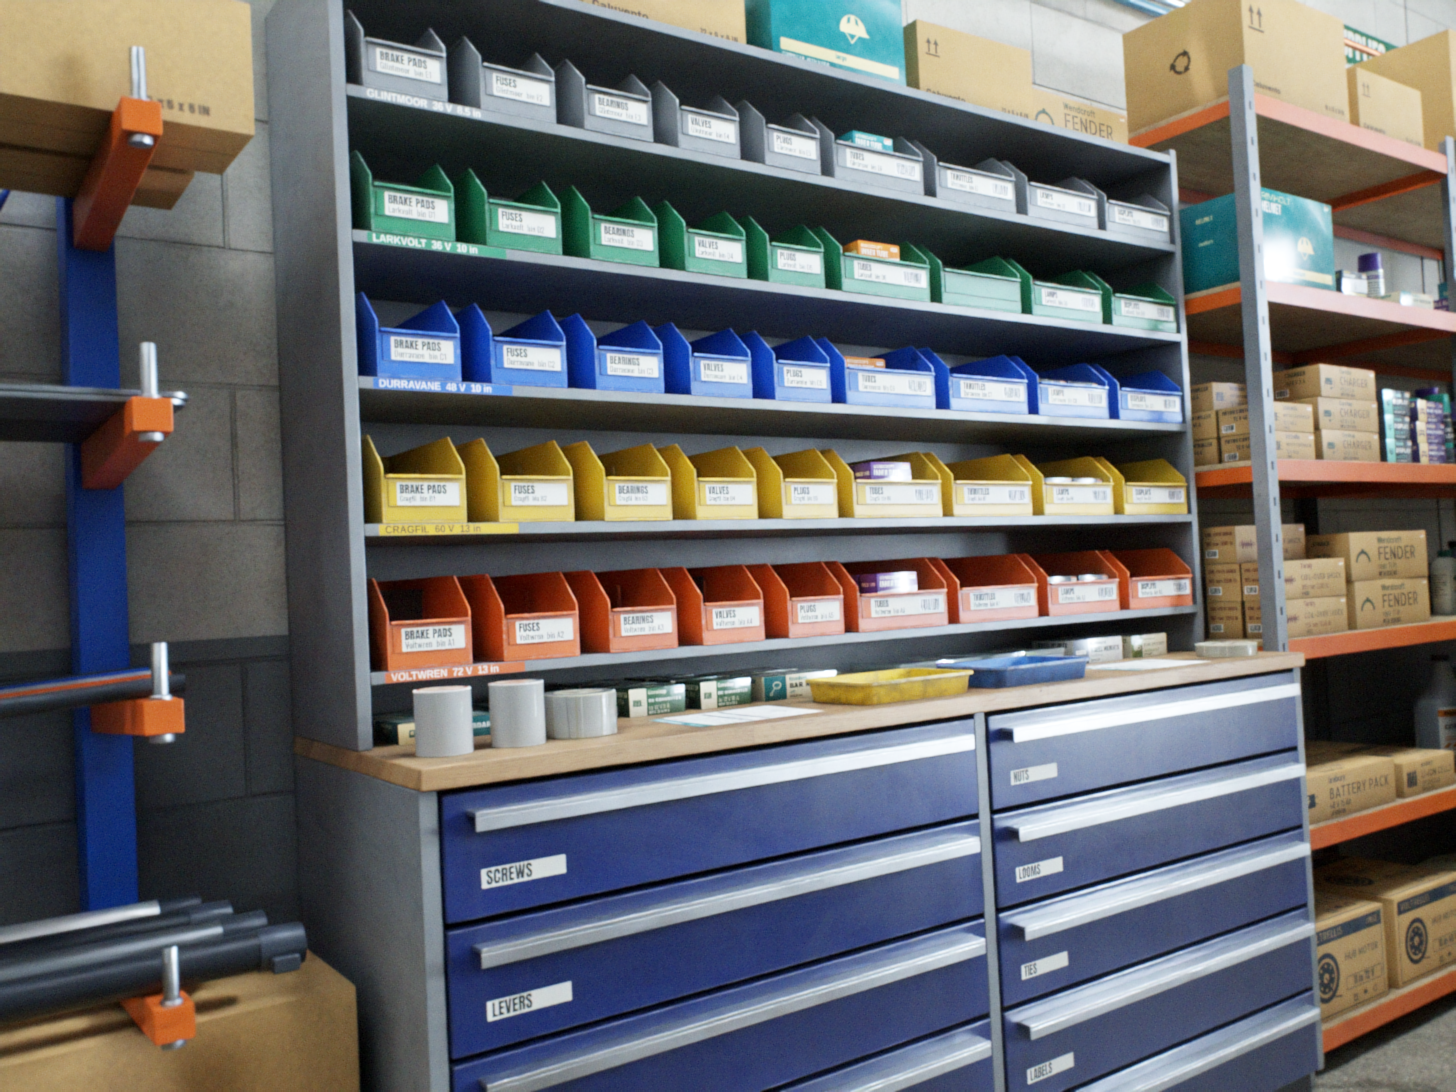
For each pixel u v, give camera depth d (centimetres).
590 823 151.8
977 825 190.2
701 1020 157.2
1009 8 283.4
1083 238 248.7
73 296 160.8
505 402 177.4
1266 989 231.9
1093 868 205.3
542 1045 146.6
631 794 152.3
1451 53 313.9
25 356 165.3
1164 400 257.7
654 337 188.2
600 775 152.9
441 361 166.2
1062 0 294.5
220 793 176.5
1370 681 359.2
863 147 211.9
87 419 140.8
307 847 177.2
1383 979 271.5
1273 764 237.0
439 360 166.0
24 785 162.6
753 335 203.5
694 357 190.2
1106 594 243.8
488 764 143.6
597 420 200.9
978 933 189.1
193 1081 139.4
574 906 150.0
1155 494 254.4
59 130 136.8
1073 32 296.3
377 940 152.6
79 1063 133.0
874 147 216.2
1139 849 212.5
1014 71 240.5
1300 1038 237.5
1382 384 372.2
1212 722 226.4
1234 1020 227.5
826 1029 171.2
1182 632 264.3
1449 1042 269.4
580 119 181.9
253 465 181.6
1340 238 362.5
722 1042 161.2
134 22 134.0
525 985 145.7
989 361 240.7
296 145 173.0
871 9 218.6
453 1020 140.4
